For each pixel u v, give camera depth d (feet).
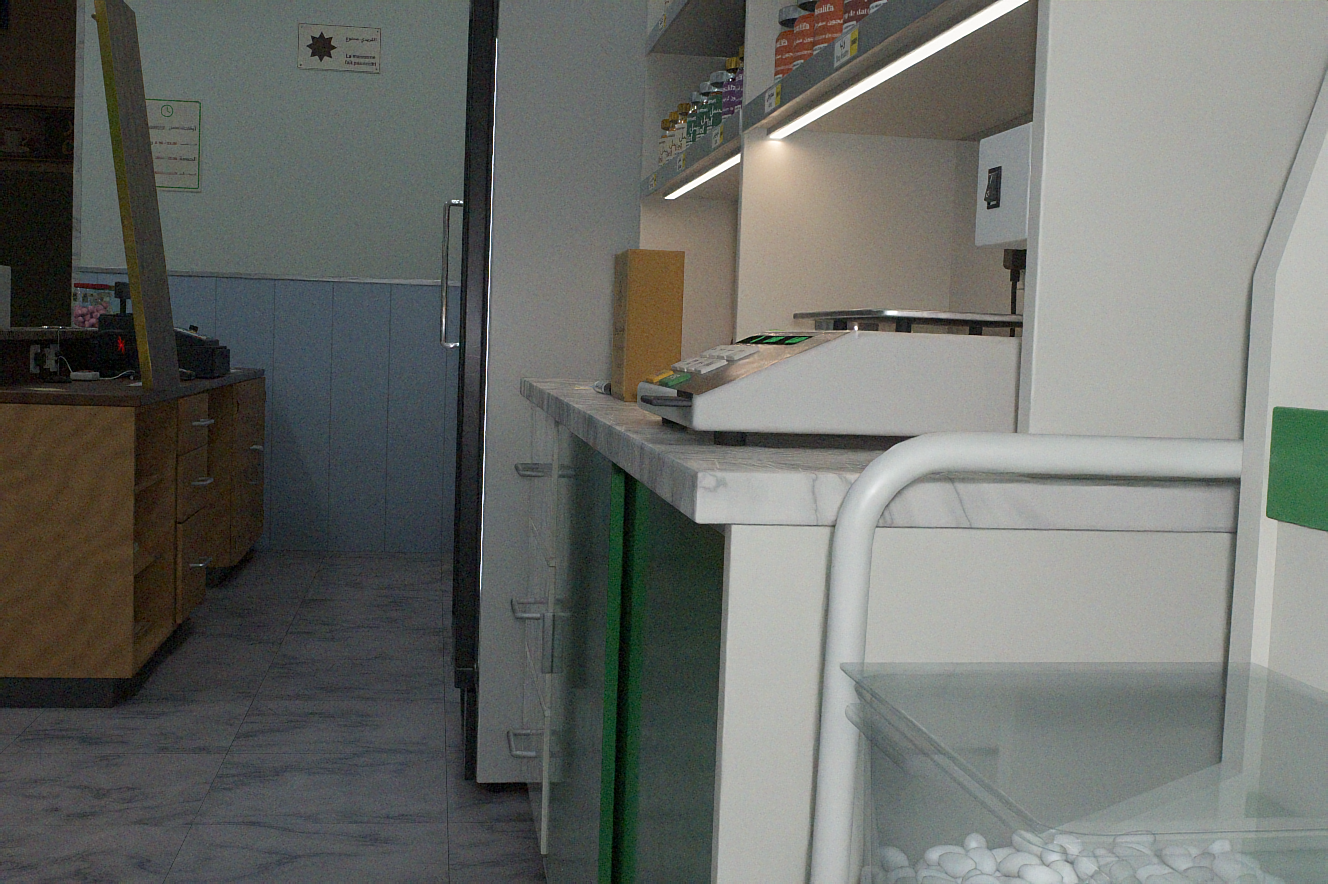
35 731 11.401
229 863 8.777
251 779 10.438
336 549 21.408
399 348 21.332
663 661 4.571
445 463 21.559
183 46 20.551
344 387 21.253
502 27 9.887
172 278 20.767
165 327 12.946
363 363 21.269
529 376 10.092
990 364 3.917
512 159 9.964
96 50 20.374
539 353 10.091
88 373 14.246
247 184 20.829
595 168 10.055
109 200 20.554
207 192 20.753
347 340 21.209
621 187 10.092
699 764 3.925
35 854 8.767
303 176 20.941
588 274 10.102
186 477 14.266
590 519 6.096
